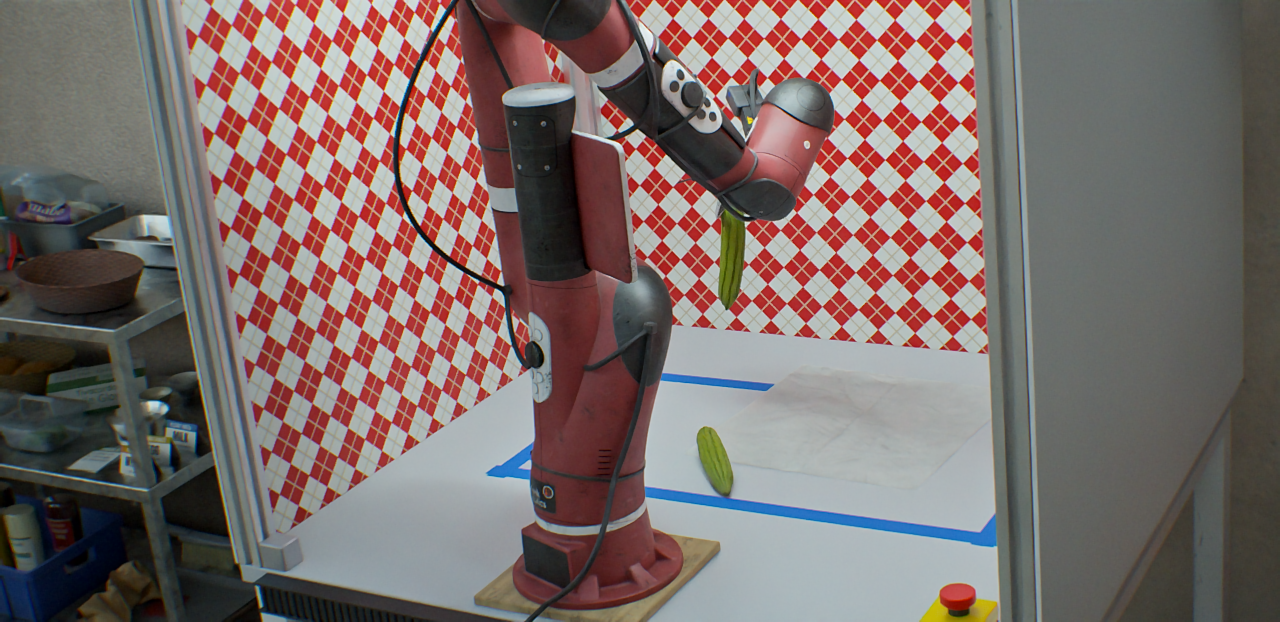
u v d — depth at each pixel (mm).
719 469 2456
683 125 2158
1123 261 2017
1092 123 1875
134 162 3894
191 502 4159
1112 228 1968
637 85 2113
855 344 2937
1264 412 2957
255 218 2359
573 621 2143
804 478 2475
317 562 2355
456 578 2282
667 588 2184
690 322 3082
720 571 2241
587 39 2070
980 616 1971
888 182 2830
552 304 2098
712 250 3017
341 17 2485
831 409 2691
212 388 2286
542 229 2073
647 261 3083
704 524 2368
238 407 2308
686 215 3018
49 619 3817
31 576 3757
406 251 2651
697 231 3018
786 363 2885
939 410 2651
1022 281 1728
